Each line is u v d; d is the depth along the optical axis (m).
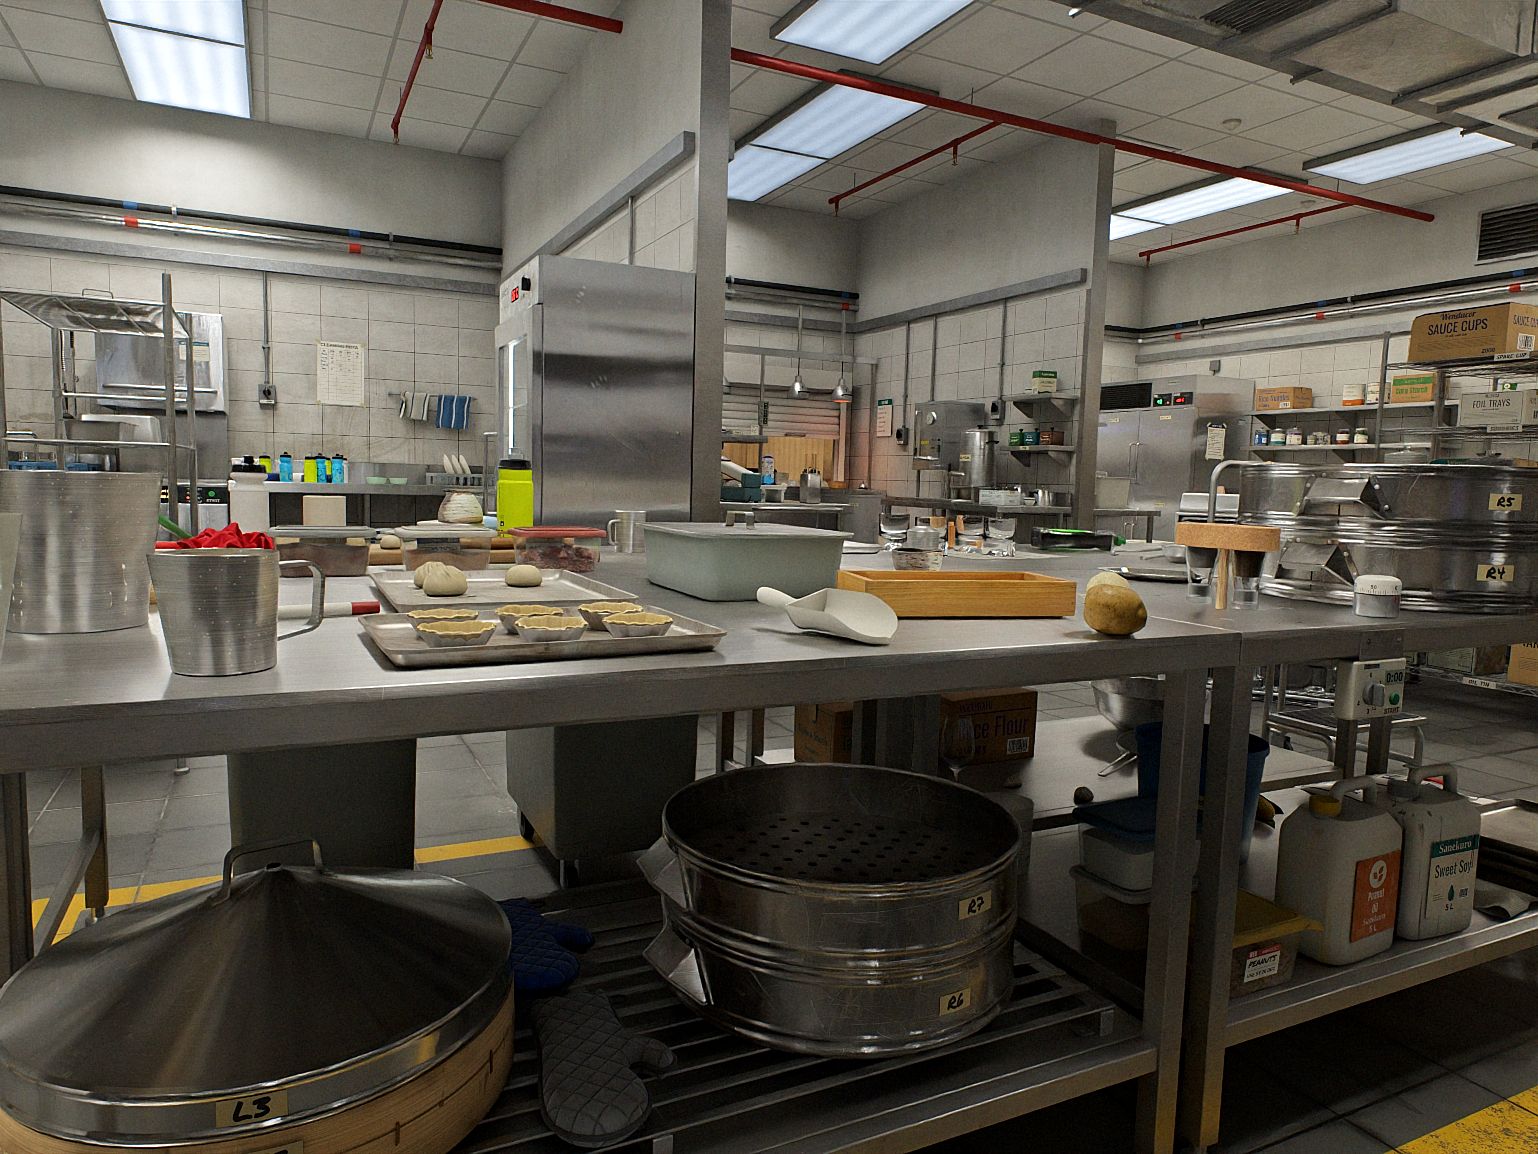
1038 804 2.402
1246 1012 1.469
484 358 7.236
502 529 2.061
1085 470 6.208
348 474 6.889
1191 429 8.576
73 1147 0.894
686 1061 1.237
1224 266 9.131
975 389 7.108
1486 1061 1.749
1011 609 1.373
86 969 1.036
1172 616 1.457
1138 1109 1.405
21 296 2.939
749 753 2.765
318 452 6.813
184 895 1.161
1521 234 6.951
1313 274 8.353
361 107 6.156
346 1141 0.951
